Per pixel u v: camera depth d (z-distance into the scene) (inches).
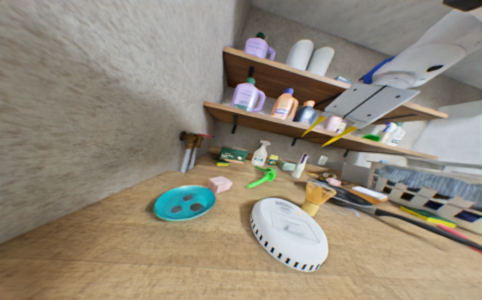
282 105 21.02
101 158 6.07
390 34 26.03
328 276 4.96
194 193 9.23
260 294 3.90
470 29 5.72
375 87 8.63
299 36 28.01
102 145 5.91
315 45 28.76
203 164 19.05
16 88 3.28
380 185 21.54
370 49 30.04
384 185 20.94
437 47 6.35
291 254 4.92
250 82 20.69
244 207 8.91
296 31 27.72
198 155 24.43
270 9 25.91
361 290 4.67
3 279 3.12
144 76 6.88
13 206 3.89
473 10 4.83
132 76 6.22
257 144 33.50
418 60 6.83
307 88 23.02
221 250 5.15
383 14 22.93
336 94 23.03
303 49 21.34
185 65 10.27
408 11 21.81
